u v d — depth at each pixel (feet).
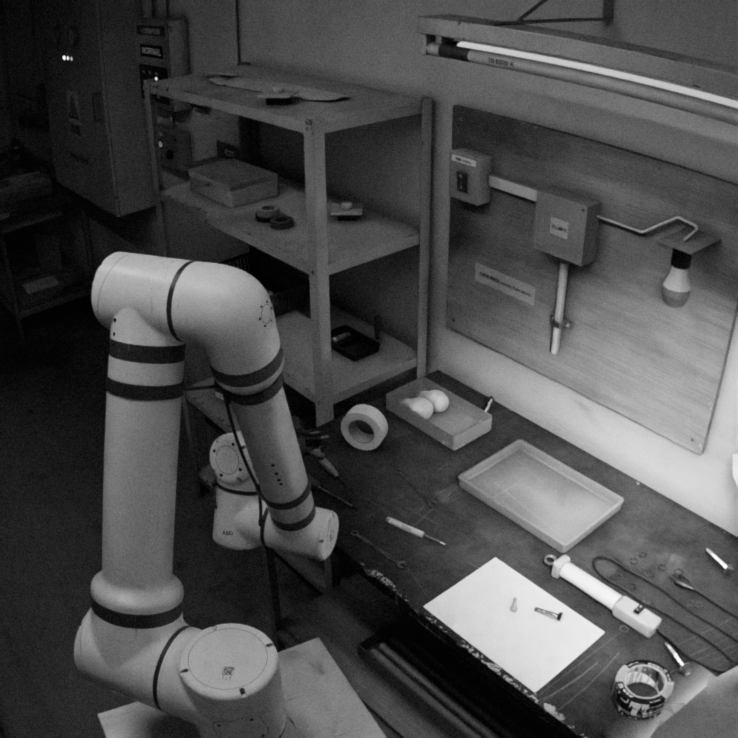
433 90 6.521
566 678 4.561
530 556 5.499
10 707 7.314
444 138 6.634
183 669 3.848
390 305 8.021
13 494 10.359
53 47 11.128
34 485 10.542
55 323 14.726
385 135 7.187
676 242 4.811
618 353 5.933
